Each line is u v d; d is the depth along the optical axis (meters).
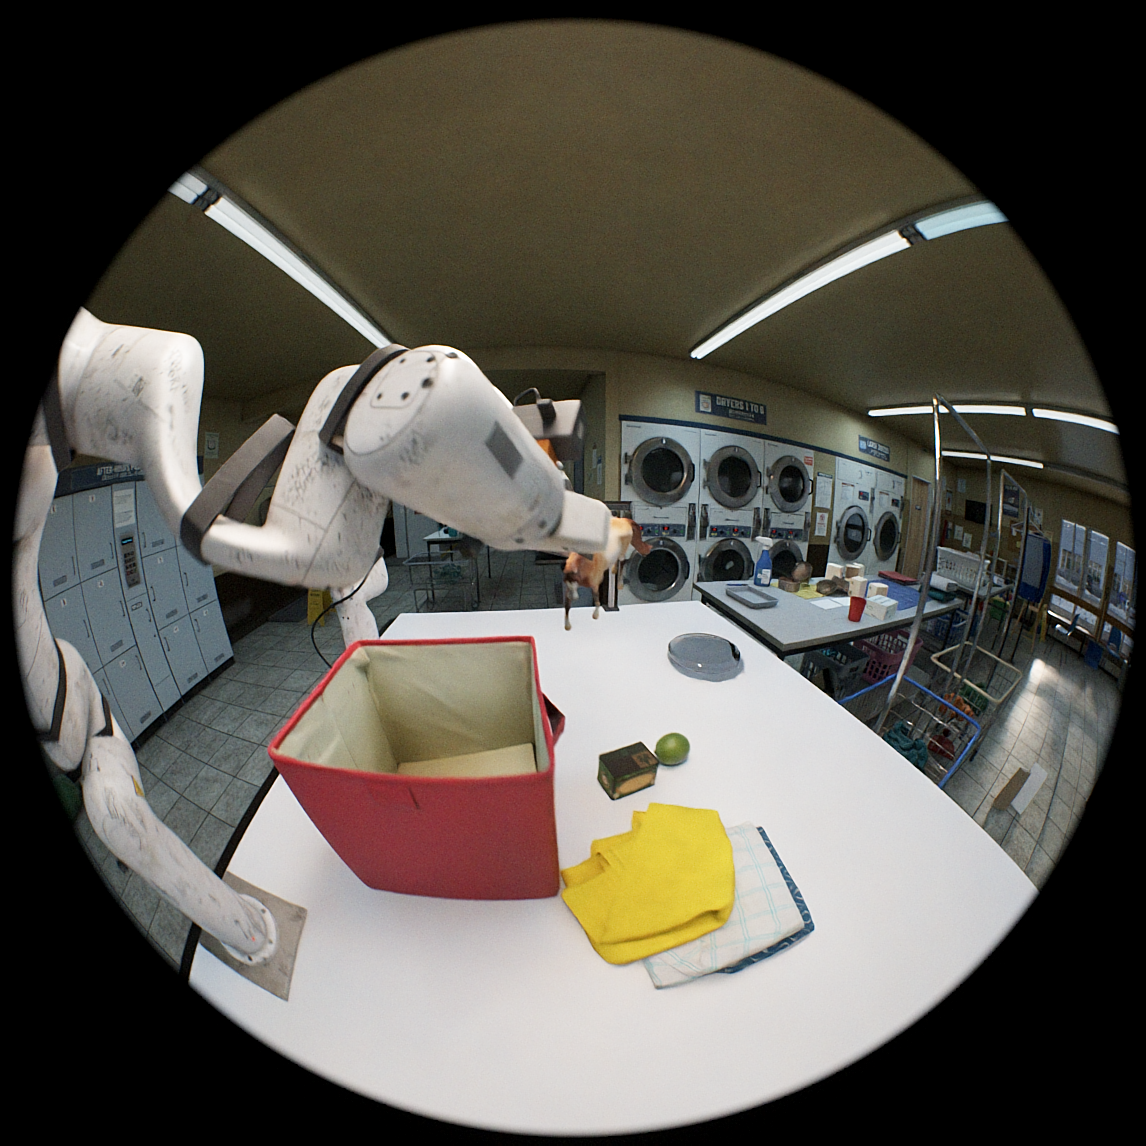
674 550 3.215
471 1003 0.136
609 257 1.264
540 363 2.650
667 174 0.582
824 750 0.524
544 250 1.200
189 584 1.494
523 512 0.190
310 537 0.133
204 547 0.094
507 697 0.505
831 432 3.127
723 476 3.823
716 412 2.947
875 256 0.553
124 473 0.663
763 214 0.678
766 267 1.081
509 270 1.376
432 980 0.157
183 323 0.549
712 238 0.964
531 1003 0.148
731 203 0.673
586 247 1.177
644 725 0.688
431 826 0.233
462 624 1.219
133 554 0.853
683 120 0.266
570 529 0.261
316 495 0.134
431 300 1.588
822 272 0.876
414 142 0.312
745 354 2.383
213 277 0.432
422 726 0.496
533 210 0.863
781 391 2.942
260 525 2.840
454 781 0.220
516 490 0.171
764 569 1.627
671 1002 0.139
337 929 0.182
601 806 0.478
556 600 3.946
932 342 0.957
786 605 1.362
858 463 3.264
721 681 0.839
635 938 0.224
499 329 2.198
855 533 3.839
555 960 0.213
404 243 0.939
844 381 2.314
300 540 0.130
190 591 1.504
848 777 0.434
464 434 0.121
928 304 0.655
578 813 0.464
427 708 0.488
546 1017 0.129
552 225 0.986
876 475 3.345
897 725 0.896
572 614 1.334
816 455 3.175
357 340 1.890
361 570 0.166
